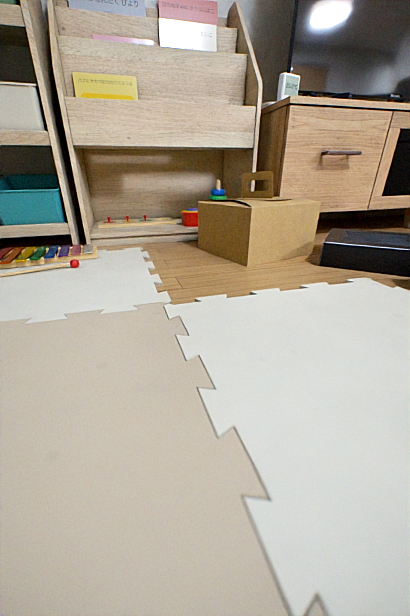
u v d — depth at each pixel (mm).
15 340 371
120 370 310
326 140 847
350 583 146
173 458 212
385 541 162
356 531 167
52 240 1022
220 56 847
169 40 856
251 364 317
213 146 871
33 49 665
